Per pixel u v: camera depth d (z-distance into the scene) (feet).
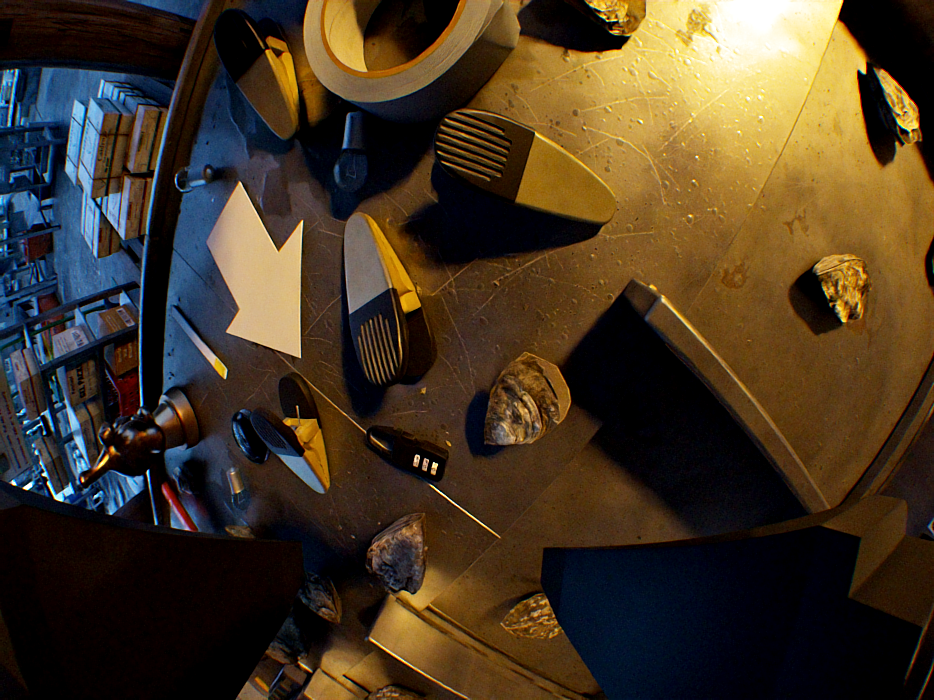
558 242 0.614
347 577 1.141
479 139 0.464
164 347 1.078
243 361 0.946
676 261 0.557
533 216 0.612
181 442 1.098
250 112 0.688
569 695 1.090
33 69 4.598
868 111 0.294
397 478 0.905
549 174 0.502
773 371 0.588
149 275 0.933
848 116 0.331
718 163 0.471
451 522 0.902
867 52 0.227
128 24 1.787
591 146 0.539
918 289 0.345
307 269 0.783
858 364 0.489
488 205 0.628
